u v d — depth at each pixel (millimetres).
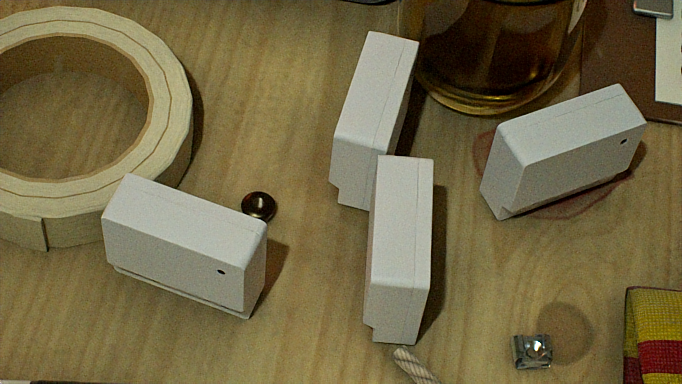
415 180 500
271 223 542
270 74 588
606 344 520
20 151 554
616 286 536
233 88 582
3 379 494
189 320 514
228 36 599
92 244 531
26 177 518
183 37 597
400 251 481
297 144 566
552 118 521
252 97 580
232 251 476
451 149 571
